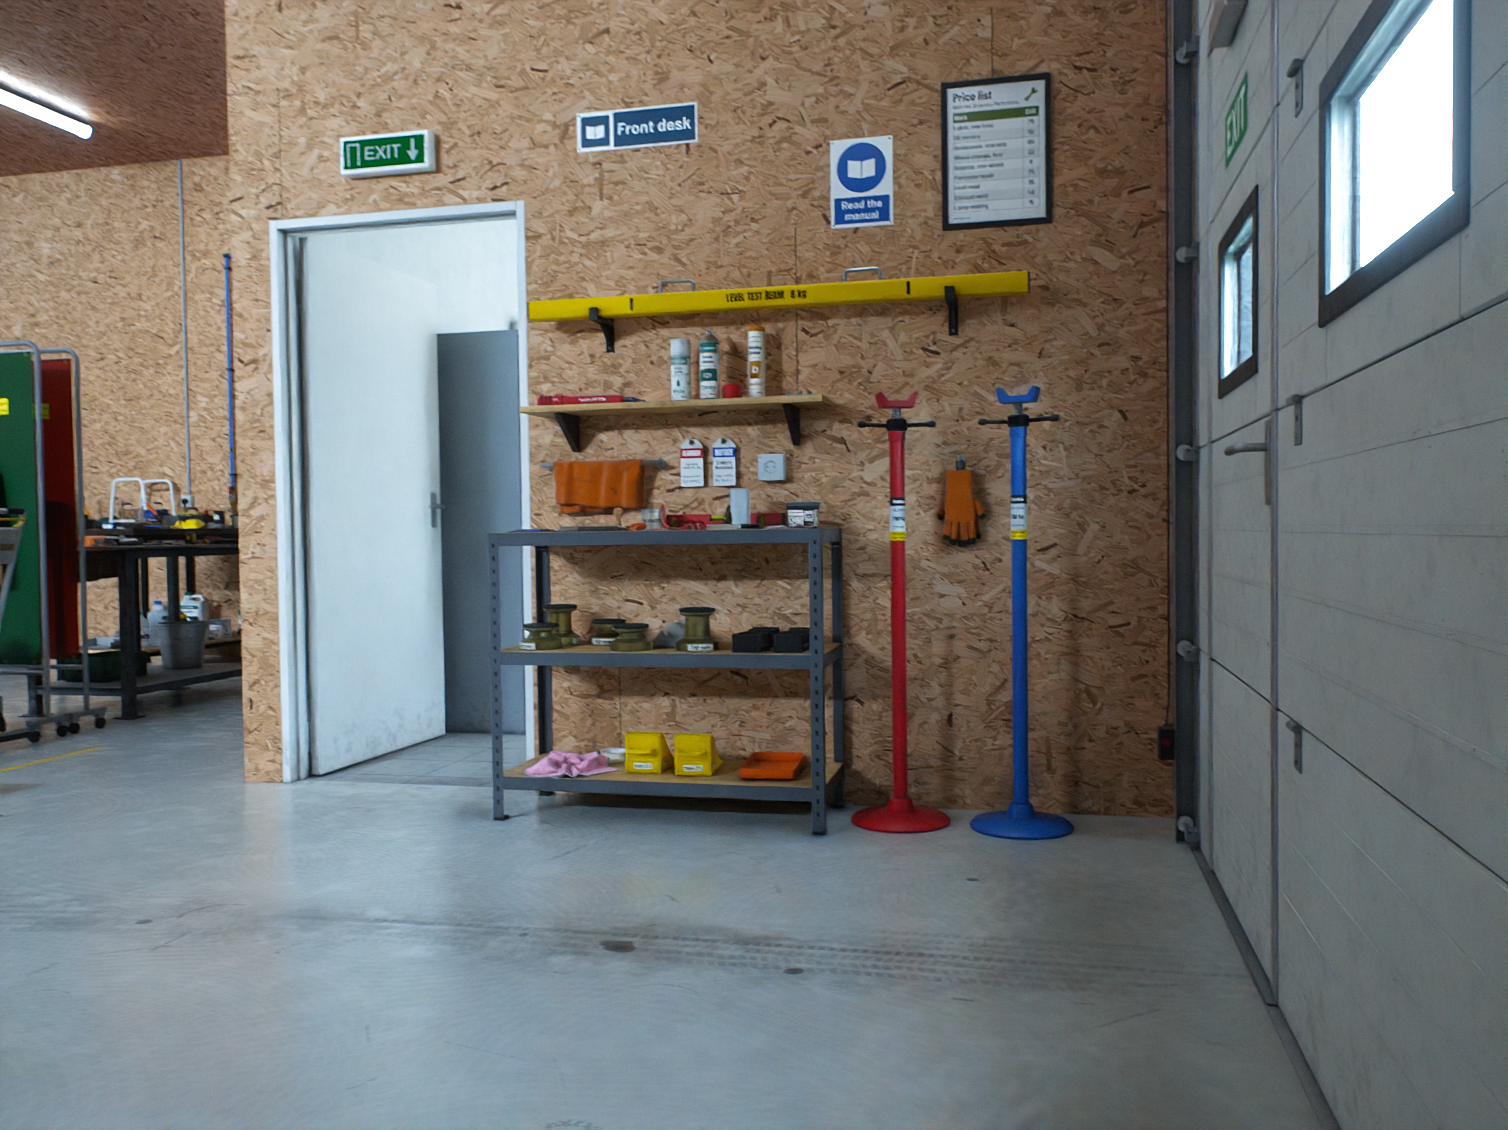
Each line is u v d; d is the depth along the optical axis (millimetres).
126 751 5151
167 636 6886
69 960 2600
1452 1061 1293
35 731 5407
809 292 3794
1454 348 1273
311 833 3682
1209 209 3073
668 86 4027
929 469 3866
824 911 2861
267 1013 2295
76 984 2459
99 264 9420
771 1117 1861
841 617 3909
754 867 3243
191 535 6714
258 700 4458
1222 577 2899
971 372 3826
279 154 4369
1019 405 3588
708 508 4039
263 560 4435
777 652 3637
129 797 4232
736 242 3989
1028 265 3776
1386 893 1536
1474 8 1211
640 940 2676
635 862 3308
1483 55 1187
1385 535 1530
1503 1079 1150
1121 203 3707
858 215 3891
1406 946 1453
